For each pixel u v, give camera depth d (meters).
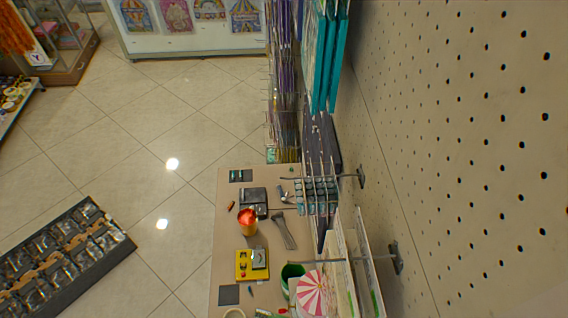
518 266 0.224
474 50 0.257
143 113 3.116
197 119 3.064
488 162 0.248
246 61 3.659
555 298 0.196
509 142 0.225
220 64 3.622
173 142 2.878
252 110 3.144
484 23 0.244
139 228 2.347
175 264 2.180
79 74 3.420
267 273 1.227
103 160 2.748
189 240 2.289
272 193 1.469
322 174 0.607
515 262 0.226
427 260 0.358
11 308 1.875
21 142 2.877
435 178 0.330
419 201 0.369
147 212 2.431
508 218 0.231
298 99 1.683
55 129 2.979
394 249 0.451
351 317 0.427
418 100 0.357
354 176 0.648
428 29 0.326
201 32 3.433
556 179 0.190
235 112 3.126
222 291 1.194
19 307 1.878
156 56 3.587
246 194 1.428
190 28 3.369
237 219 1.265
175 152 2.805
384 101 0.459
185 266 2.171
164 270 2.154
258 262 1.243
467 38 0.265
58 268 2.020
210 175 2.649
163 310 1.997
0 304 1.878
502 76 0.228
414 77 0.363
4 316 1.848
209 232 2.328
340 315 0.444
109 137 2.916
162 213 2.426
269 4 1.775
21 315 1.851
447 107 0.300
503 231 0.236
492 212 0.247
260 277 1.217
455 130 0.290
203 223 2.373
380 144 0.486
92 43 3.718
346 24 0.509
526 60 0.207
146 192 2.544
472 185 0.270
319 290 0.748
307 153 1.254
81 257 2.069
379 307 0.408
